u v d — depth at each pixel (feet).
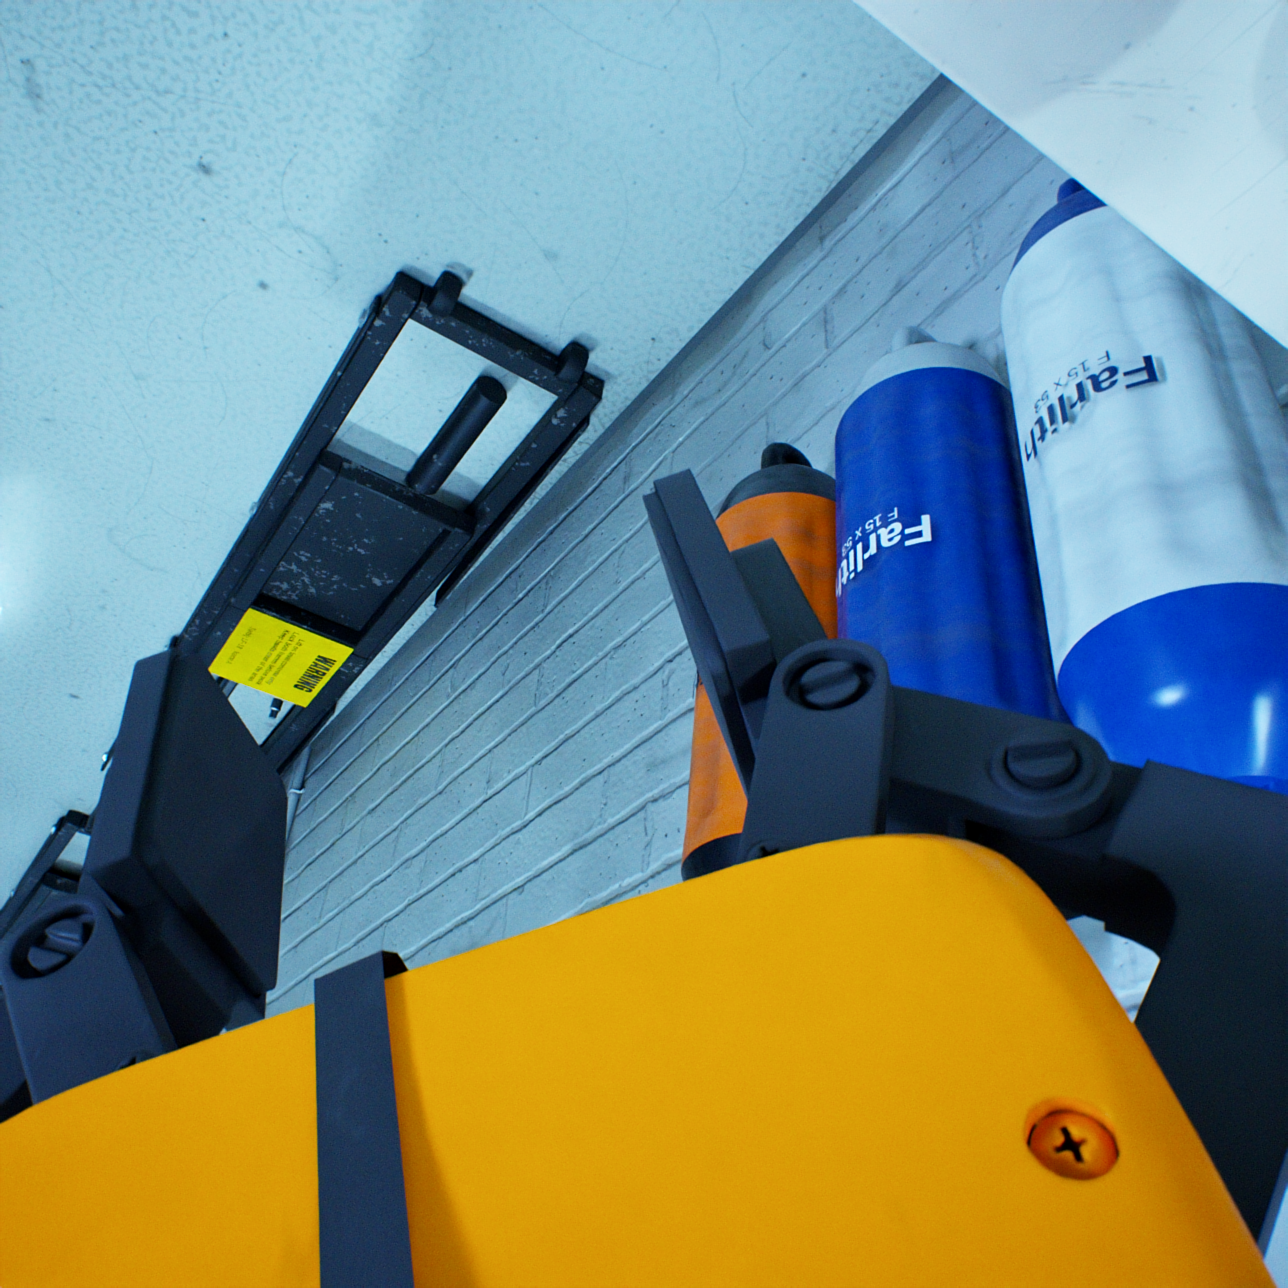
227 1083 0.308
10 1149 0.315
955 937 0.280
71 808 9.821
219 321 5.540
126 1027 0.365
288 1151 0.282
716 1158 0.249
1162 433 2.169
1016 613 2.515
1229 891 0.322
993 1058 0.253
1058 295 2.546
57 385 5.951
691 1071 0.267
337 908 6.725
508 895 4.866
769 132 4.578
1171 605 1.934
